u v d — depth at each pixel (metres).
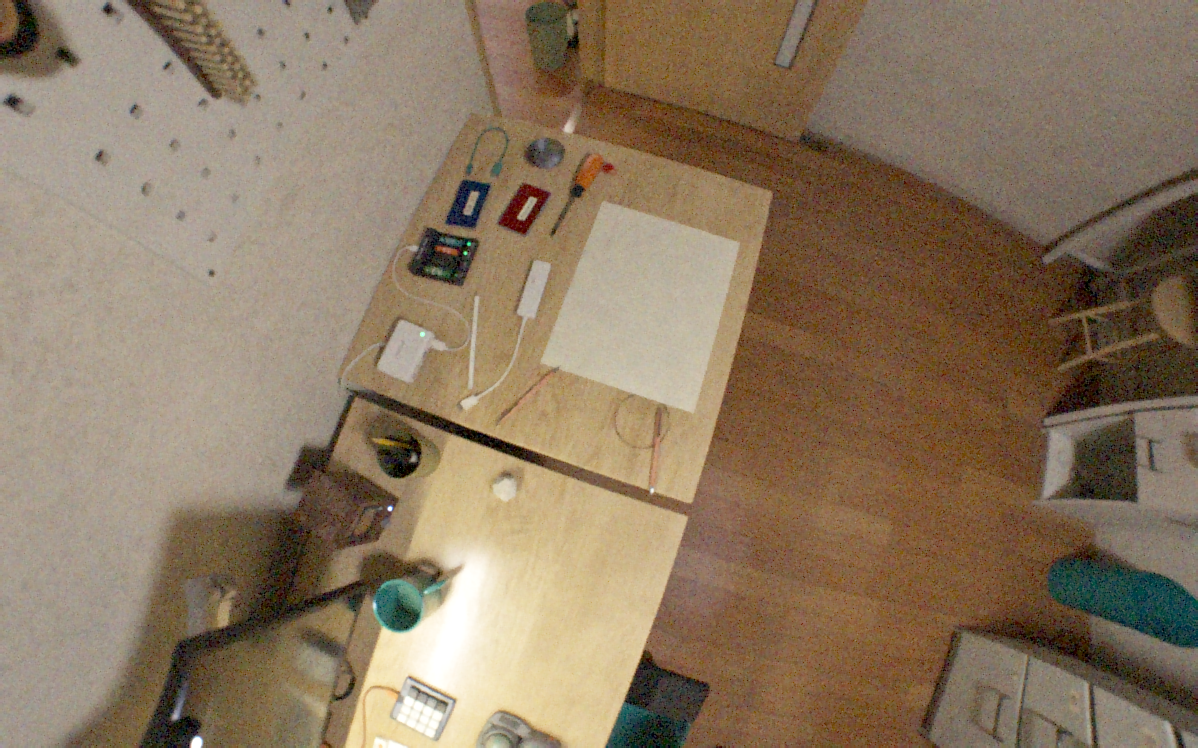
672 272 0.795
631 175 0.847
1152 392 1.248
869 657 1.254
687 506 1.404
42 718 0.344
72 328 0.297
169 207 0.349
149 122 0.295
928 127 1.451
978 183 1.554
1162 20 0.865
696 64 1.545
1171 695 1.035
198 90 0.327
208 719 0.273
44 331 0.276
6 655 0.306
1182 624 1.016
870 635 1.274
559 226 0.823
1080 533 1.299
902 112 1.454
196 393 0.472
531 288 0.780
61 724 0.360
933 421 1.444
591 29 1.573
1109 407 1.113
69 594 0.336
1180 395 1.178
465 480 0.736
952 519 1.355
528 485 0.732
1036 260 1.602
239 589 0.619
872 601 1.303
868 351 1.513
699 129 1.755
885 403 1.466
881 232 1.630
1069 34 0.924
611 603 0.684
